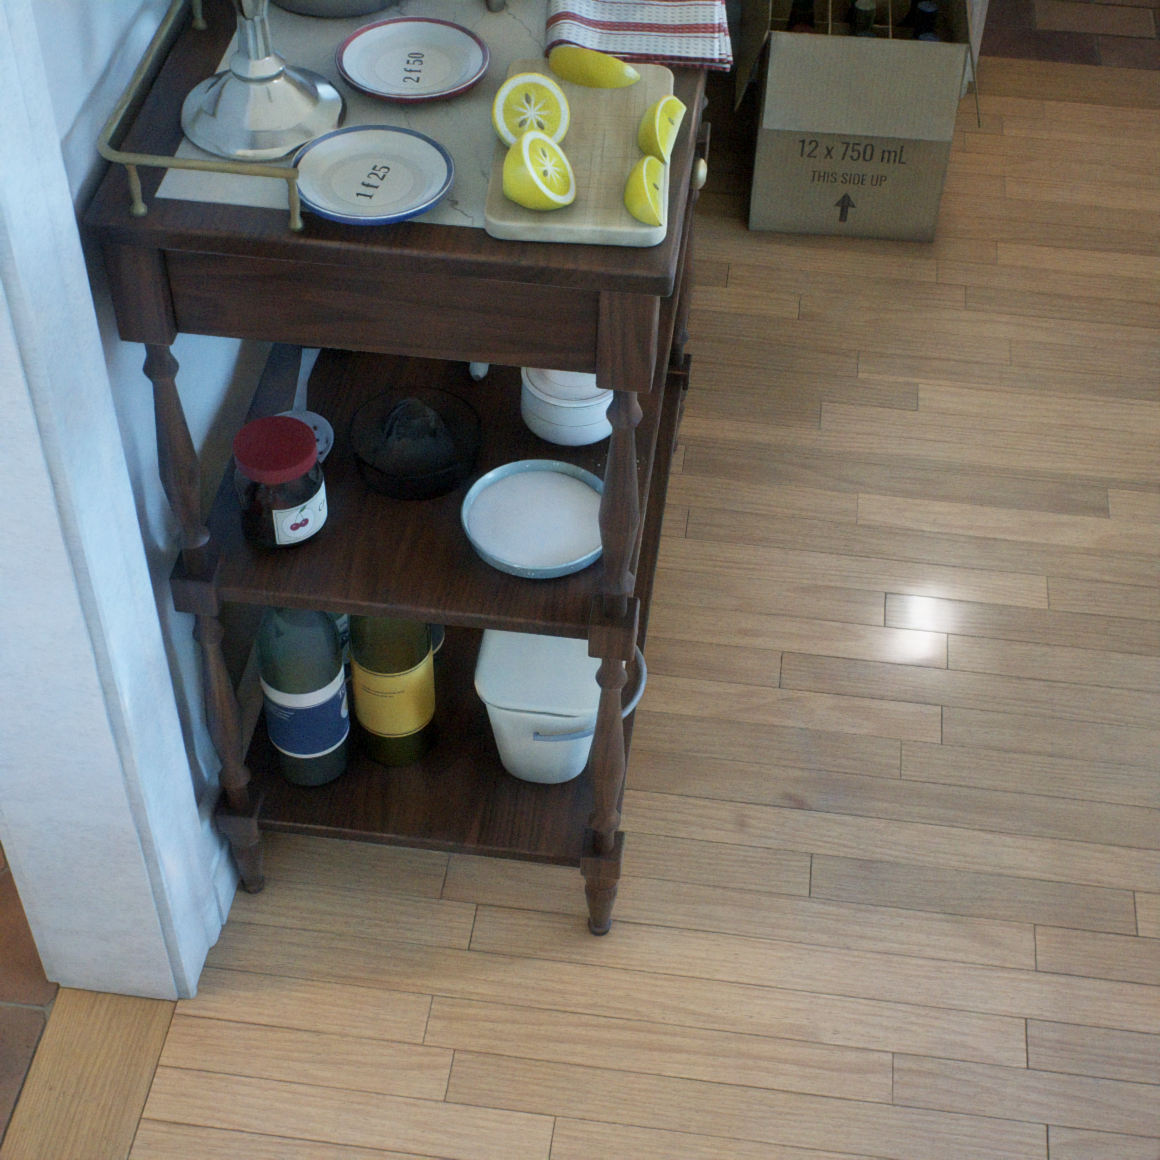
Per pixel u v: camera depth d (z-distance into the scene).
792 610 2.288
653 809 2.078
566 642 1.865
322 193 1.380
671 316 1.922
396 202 1.374
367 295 1.401
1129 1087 1.857
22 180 1.245
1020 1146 1.811
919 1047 1.882
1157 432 2.524
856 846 2.049
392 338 1.427
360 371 1.853
